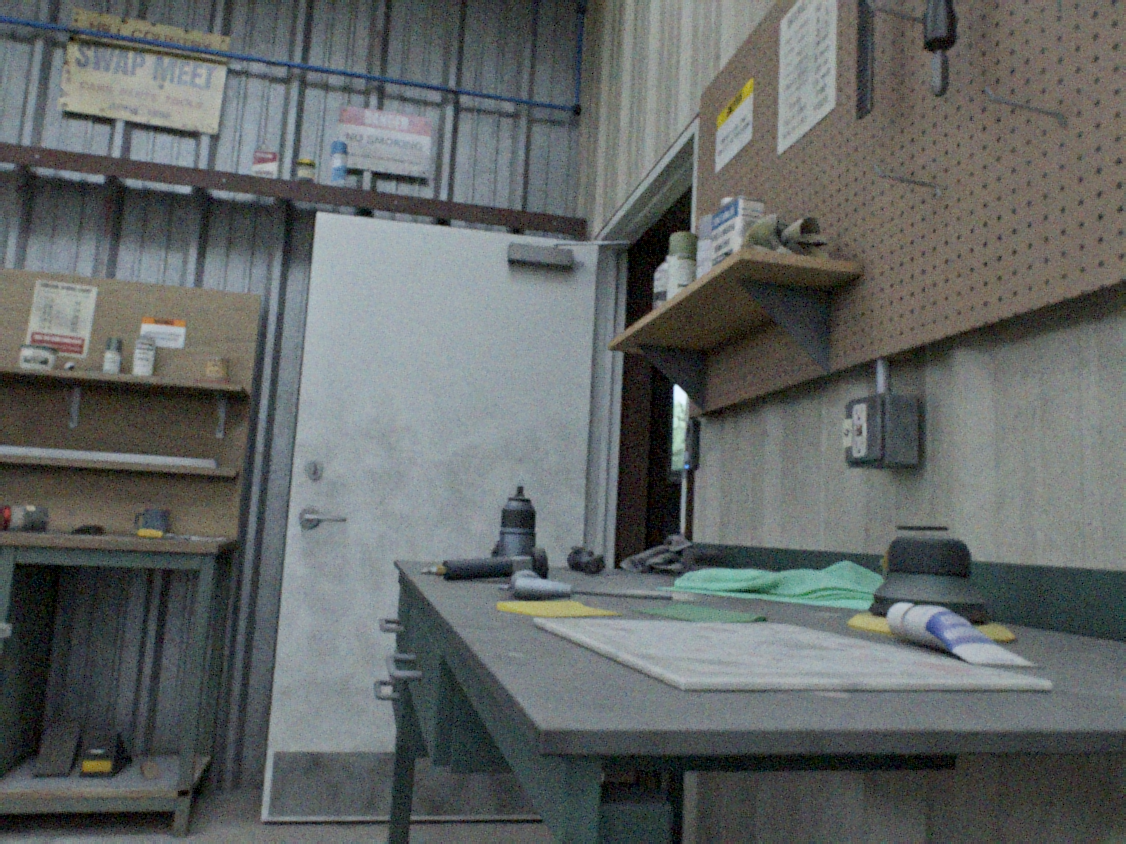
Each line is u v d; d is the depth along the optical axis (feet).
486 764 2.928
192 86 11.195
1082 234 3.154
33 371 9.644
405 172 11.680
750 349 5.852
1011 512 3.702
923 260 4.066
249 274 11.194
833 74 5.035
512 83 12.285
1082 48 3.224
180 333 10.717
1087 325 3.365
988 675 1.769
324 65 11.708
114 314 10.578
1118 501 3.183
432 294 10.291
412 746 4.650
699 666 1.663
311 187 10.753
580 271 10.663
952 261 3.859
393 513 9.921
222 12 11.406
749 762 3.128
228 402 10.753
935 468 4.217
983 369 3.896
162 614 10.499
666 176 8.733
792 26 5.611
